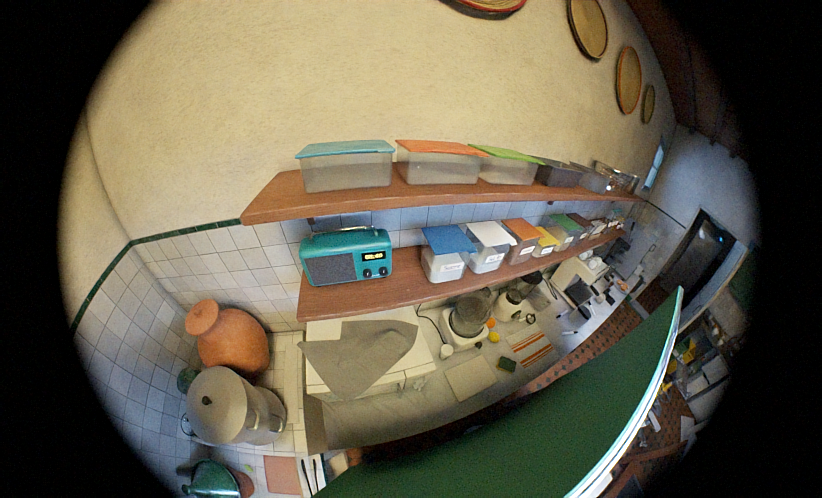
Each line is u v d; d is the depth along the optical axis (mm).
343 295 534
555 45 376
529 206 820
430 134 514
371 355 609
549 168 467
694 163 784
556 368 1433
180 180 329
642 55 357
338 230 481
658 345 176
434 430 1079
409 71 390
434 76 411
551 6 273
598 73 454
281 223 535
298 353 788
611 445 73
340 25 274
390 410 632
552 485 74
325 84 358
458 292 585
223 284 583
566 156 703
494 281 619
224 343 457
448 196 358
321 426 662
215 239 475
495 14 307
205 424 214
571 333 907
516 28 338
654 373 121
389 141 496
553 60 415
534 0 265
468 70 415
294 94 347
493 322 957
